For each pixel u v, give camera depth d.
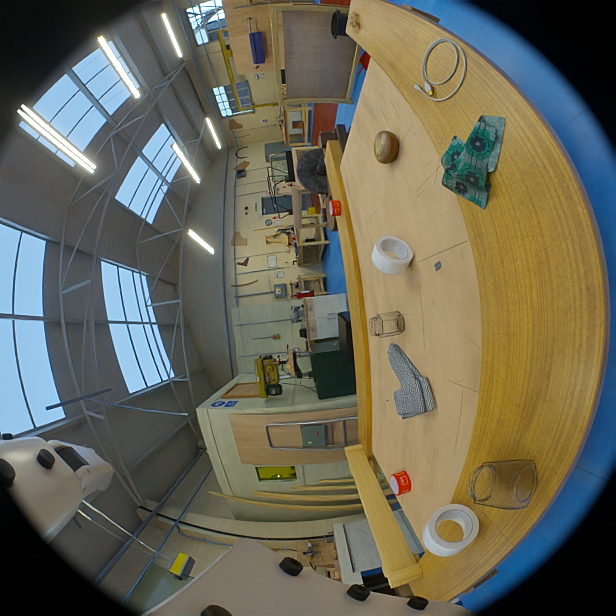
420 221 0.402
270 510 1.893
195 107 4.231
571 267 0.079
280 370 3.879
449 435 0.330
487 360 0.224
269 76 3.812
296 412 2.037
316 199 5.873
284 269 6.636
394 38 0.138
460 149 0.188
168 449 3.015
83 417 1.486
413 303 0.501
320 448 1.870
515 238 0.152
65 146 0.603
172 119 3.660
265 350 3.905
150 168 3.918
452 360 0.347
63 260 1.894
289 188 6.905
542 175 0.081
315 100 1.540
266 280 6.595
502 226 0.168
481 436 0.211
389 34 0.138
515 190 0.128
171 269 6.563
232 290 6.547
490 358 0.217
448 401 0.352
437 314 0.397
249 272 6.550
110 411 2.154
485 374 0.226
